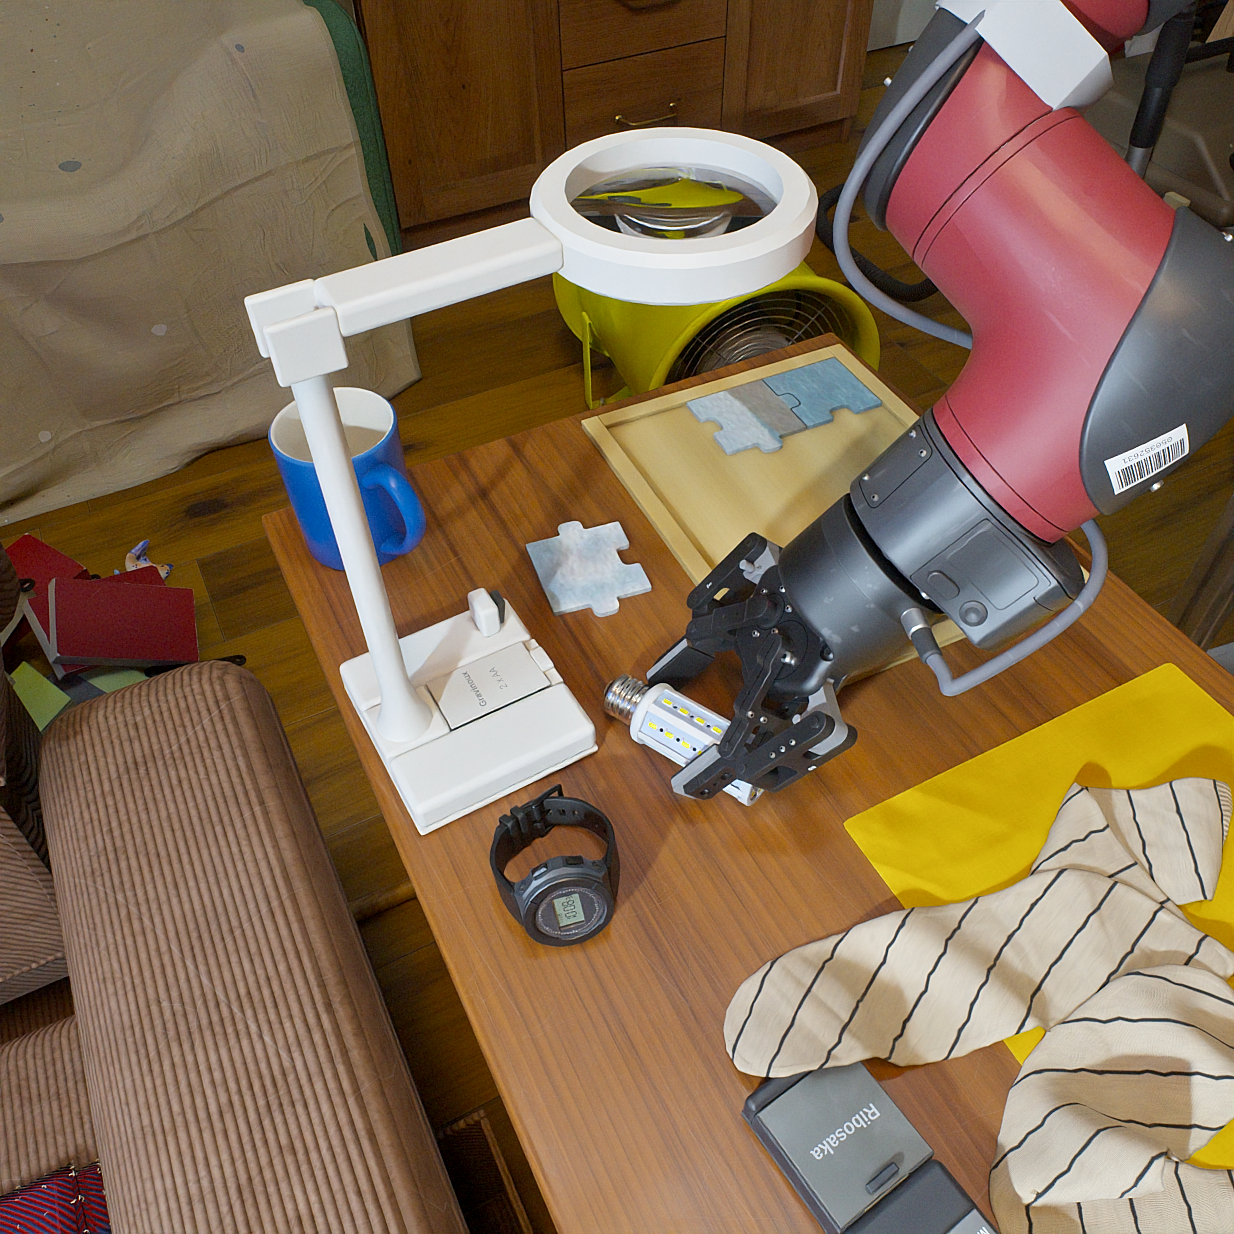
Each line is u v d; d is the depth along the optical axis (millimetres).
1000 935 526
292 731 1388
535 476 772
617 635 667
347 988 532
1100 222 412
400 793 585
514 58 2014
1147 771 592
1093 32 428
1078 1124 446
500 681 611
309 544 702
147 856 573
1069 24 408
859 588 487
